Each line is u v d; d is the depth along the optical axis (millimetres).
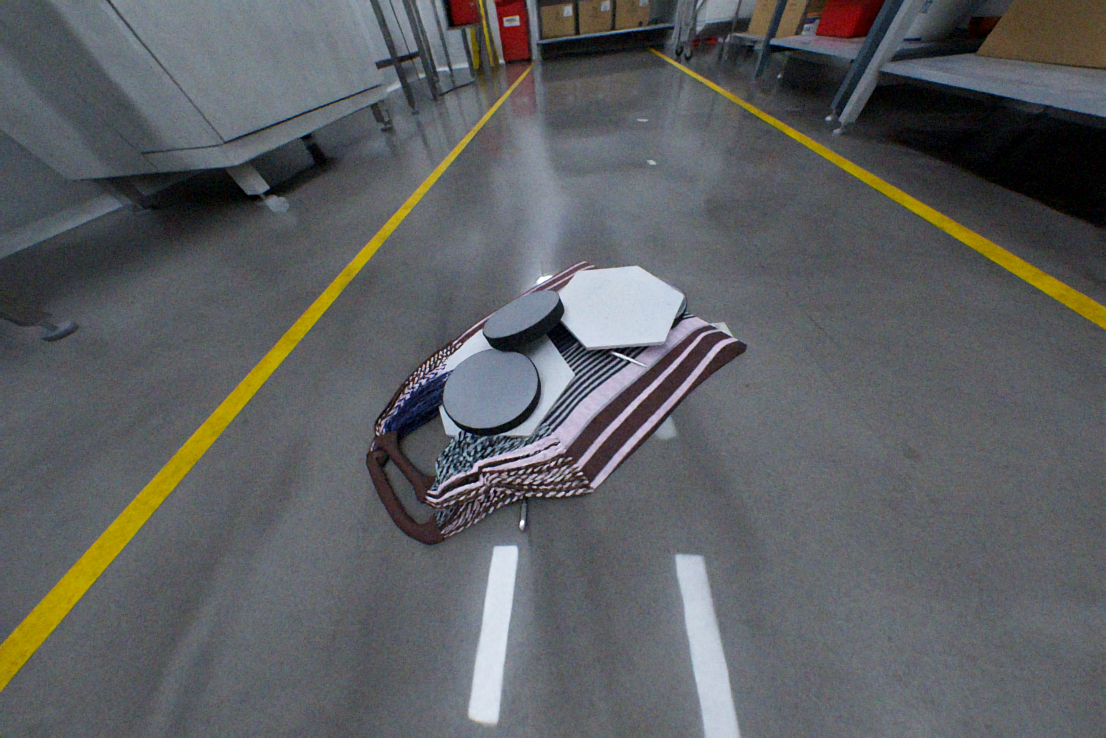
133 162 990
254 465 419
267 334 610
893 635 258
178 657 291
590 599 291
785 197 797
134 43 761
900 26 859
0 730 269
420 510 360
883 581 281
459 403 400
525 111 1818
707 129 1252
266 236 935
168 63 820
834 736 226
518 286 641
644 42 3792
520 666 266
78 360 610
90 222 1178
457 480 329
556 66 3189
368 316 620
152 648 297
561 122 1557
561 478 356
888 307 507
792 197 794
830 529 311
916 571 284
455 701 255
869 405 396
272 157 1623
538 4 3546
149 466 433
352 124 2048
